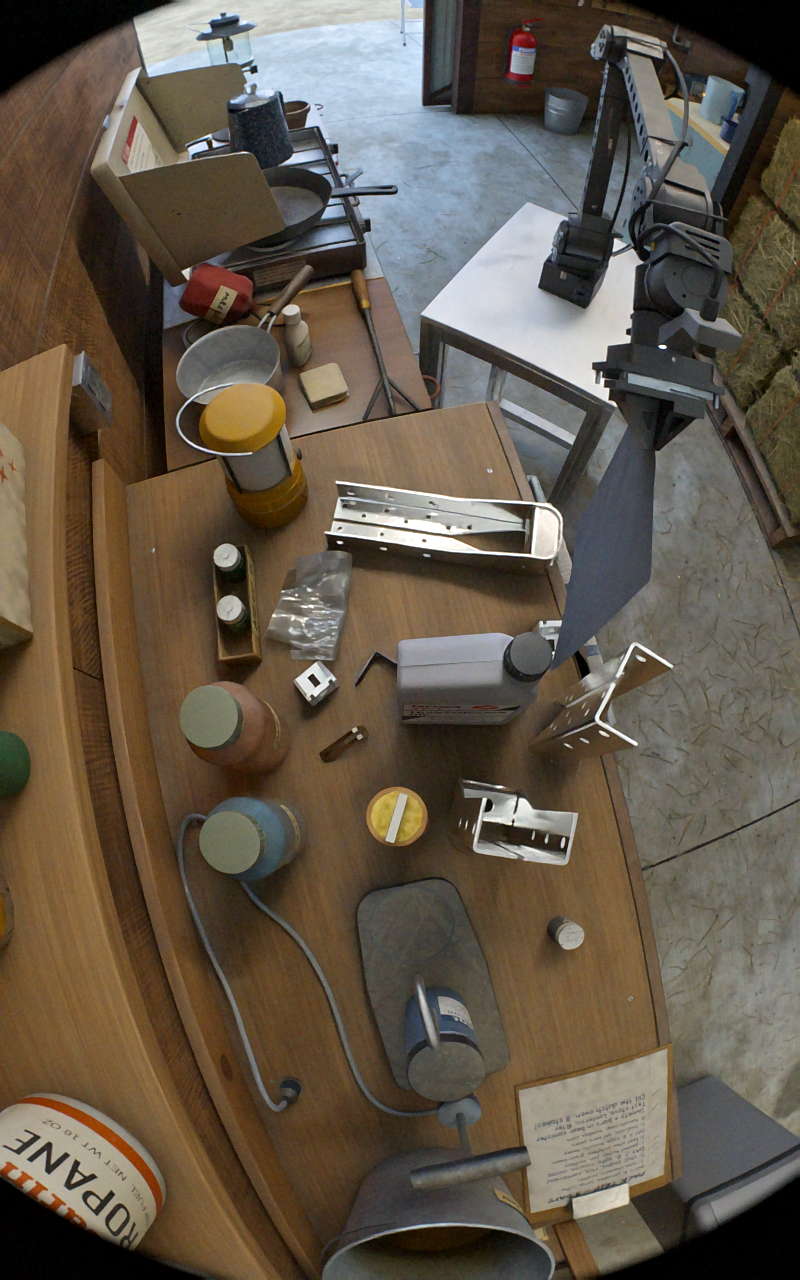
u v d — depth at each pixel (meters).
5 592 0.257
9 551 0.269
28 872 0.249
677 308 0.383
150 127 0.897
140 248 1.150
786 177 1.025
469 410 0.884
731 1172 0.782
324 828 0.734
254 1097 0.631
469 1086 0.460
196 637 0.796
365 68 2.736
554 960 0.687
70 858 0.252
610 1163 0.585
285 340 0.914
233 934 0.697
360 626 0.799
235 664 0.776
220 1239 0.189
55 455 0.310
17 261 0.533
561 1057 0.648
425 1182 0.342
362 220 0.999
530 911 0.705
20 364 0.329
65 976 0.235
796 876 1.505
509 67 2.068
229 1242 0.189
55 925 0.242
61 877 0.249
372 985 0.658
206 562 0.823
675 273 0.365
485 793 0.705
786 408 1.508
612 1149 0.594
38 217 0.580
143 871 0.632
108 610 0.712
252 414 0.638
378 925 0.679
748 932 1.467
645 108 0.403
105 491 0.761
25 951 0.237
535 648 0.521
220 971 0.670
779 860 1.522
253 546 0.828
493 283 0.959
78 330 0.754
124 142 0.750
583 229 0.766
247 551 0.784
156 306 1.279
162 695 0.776
